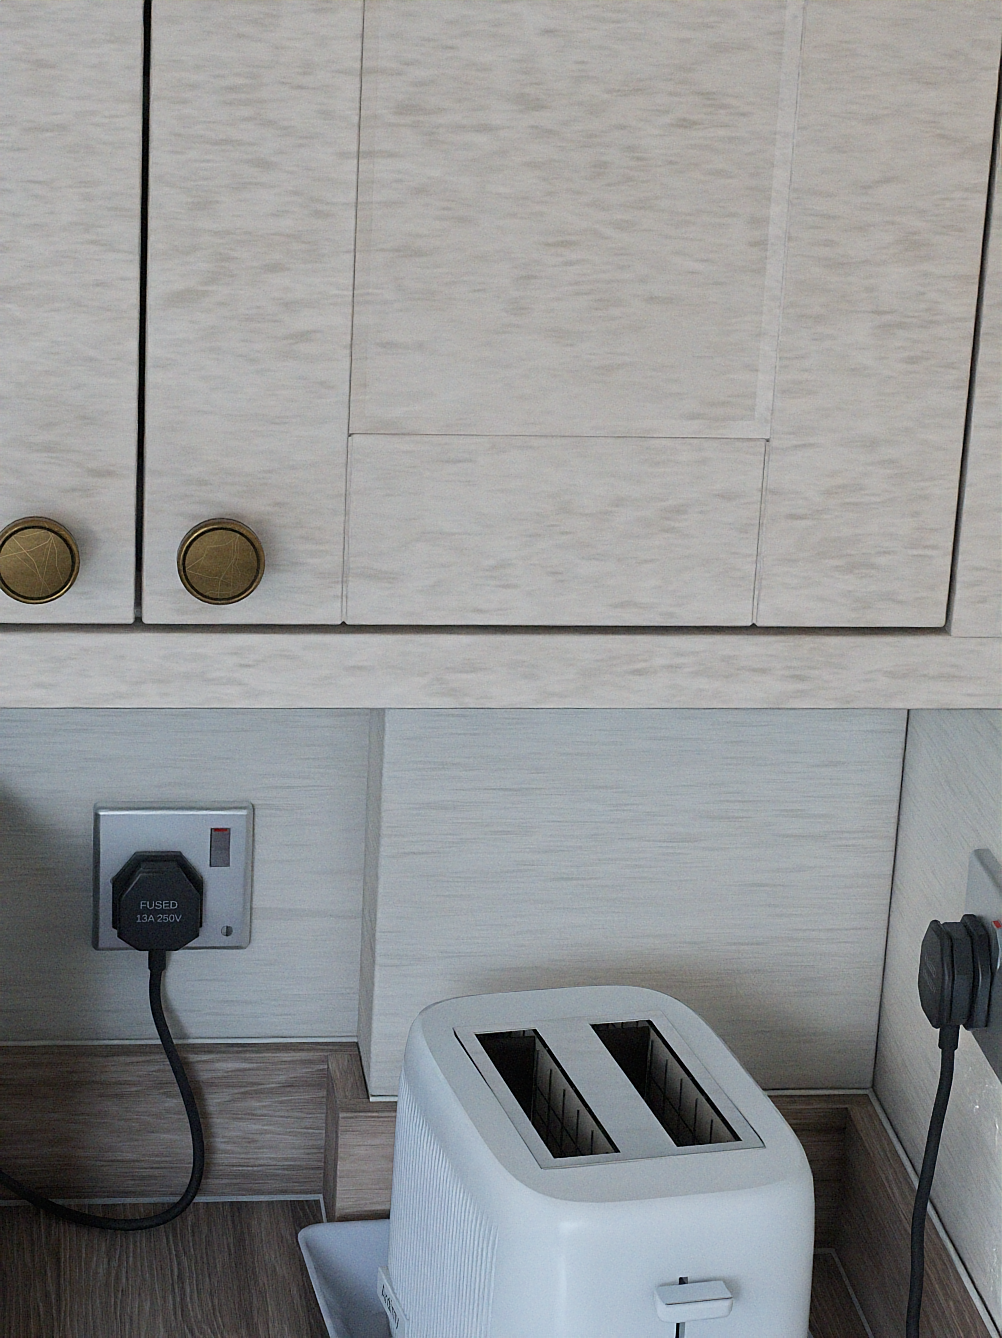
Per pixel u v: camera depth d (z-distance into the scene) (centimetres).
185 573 143.4
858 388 147.3
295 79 139.7
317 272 142.5
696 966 185.3
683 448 147.2
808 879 184.4
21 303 141.3
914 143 144.0
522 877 182.2
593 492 147.3
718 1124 163.8
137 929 184.9
